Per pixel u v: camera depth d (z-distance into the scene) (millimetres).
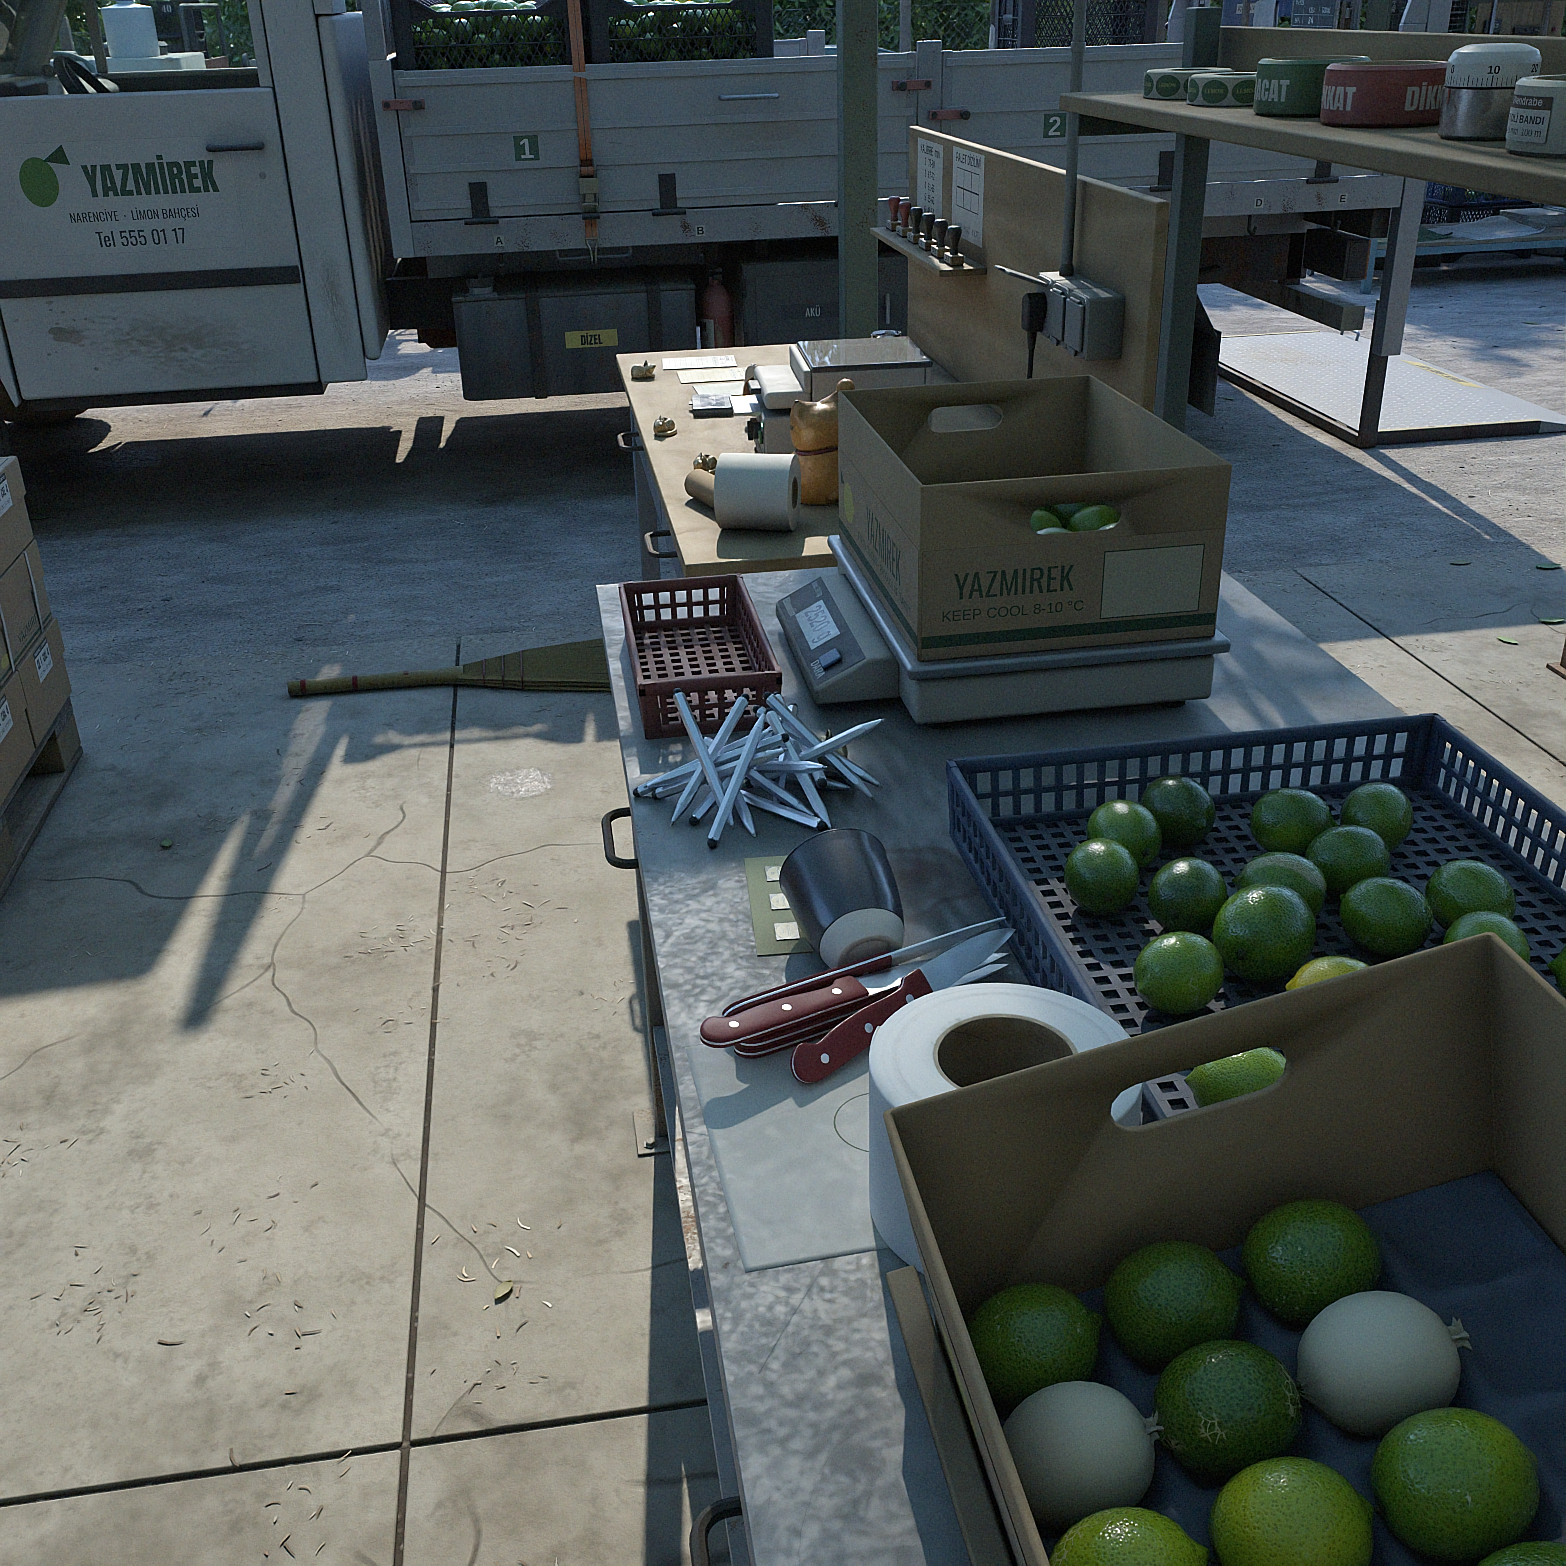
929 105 4695
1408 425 5556
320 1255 2076
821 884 1143
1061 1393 689
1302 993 725
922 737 1527
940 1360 752
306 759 3447
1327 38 1532
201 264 4610
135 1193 2195
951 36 16995
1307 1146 767
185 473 5601
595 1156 2238
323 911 2865
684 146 4640
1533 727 3419
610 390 4953
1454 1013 744
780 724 1414
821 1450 784
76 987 2664
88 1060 2477
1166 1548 622
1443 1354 676
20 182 4444
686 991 1148
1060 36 6209
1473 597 4140
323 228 4619
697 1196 952
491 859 3022
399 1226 2121
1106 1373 745
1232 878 1261
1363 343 6904
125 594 4456
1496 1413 676
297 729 3591
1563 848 1209
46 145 4414
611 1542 1678
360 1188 2191
